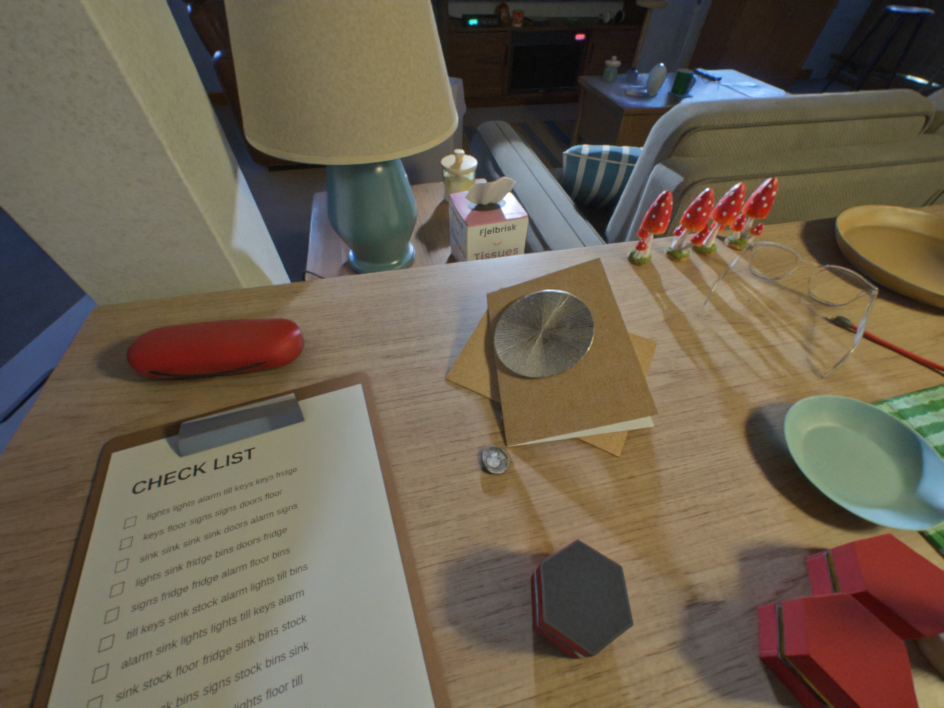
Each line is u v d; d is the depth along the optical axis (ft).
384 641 0.803
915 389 1.297
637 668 0.795
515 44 9.435
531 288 1.369
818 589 0.876
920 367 1.363
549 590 0.751
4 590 0.857
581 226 2.728
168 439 1.092
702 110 2.047
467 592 0.877
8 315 4.793
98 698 0.734
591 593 0.749
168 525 0.941
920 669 0.806
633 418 1.025
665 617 0.855
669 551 0.944
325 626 0.817
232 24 1.410
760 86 7.003
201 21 5.949
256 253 1.901
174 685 0.749
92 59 1.065
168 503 0.976
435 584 0.886
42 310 4.866
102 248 1.443
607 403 1.070
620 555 0.936
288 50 1.348
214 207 1.525
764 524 0.993
